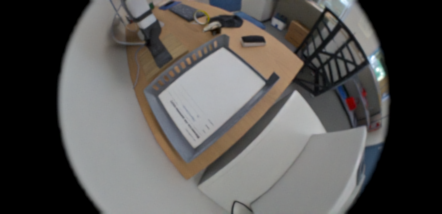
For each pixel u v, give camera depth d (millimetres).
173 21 466
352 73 382
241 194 239
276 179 252
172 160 255
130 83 322
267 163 272
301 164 219
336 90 1169
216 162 400
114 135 121
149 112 298
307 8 834
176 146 218
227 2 771
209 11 493
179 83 314
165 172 196
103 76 150
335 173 84
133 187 81
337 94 1144
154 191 115
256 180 255
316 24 582
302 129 303
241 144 374
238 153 299
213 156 264
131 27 523
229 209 217
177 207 119
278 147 288
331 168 107
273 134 301
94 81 105
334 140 159
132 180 92
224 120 281
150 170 156
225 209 217
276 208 136
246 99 300
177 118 280
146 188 105
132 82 335
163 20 484
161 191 130
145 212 54
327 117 1018
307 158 217
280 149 285
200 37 402
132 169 112
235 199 232
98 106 104
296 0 867
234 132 285
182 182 216
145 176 129
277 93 323
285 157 276
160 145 267
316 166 159
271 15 1497
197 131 271
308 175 159
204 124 277
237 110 290
